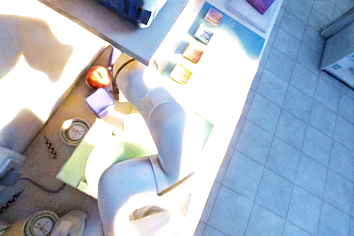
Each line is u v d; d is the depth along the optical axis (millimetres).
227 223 1691
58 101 720
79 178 506
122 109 803
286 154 2041
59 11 360
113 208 322
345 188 2119
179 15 419
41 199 651
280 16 2606
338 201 2050
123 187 320
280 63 2372
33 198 646
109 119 779
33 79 524
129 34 375
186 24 1007
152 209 602
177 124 310
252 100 2113
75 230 519
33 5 402
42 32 464
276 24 2542
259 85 2194
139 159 356
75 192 681
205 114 895
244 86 993
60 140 713
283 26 2567
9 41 395
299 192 1959
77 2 365
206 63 971
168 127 311
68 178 499
